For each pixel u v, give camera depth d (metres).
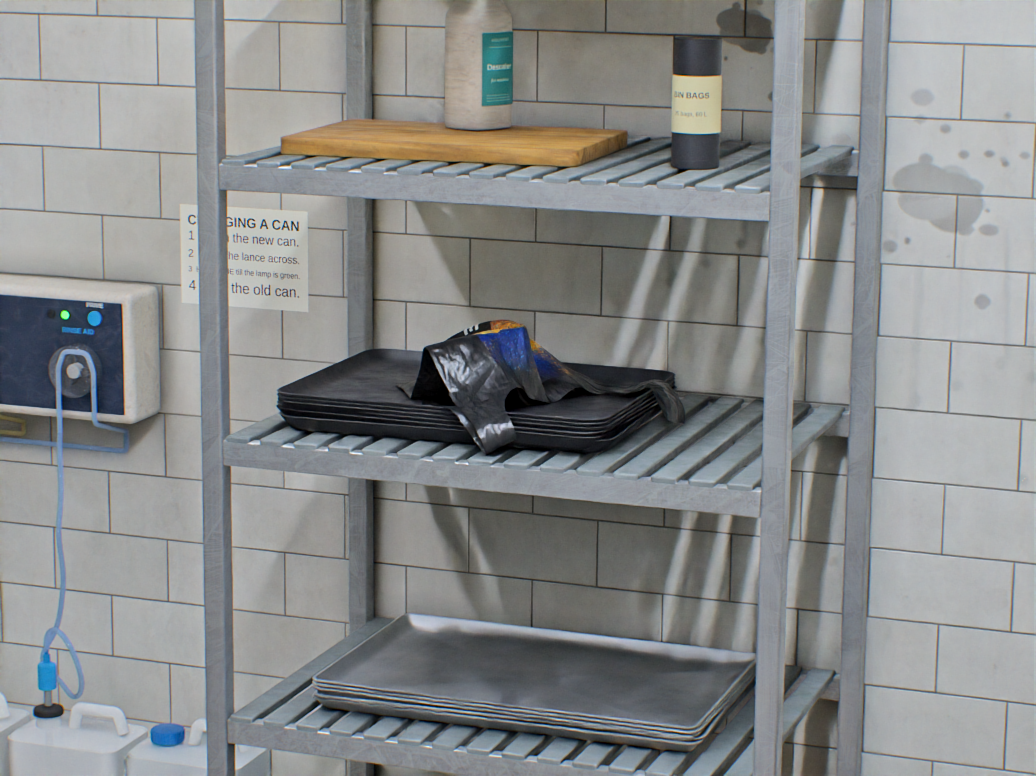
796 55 2.948
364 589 3.803
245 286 3.809
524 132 3.367
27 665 4.078
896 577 3.549
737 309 3.556
